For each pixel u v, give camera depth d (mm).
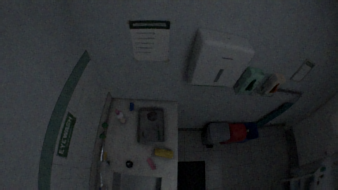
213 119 1488
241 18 439
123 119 924
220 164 1573
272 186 1223
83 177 561
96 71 791
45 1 222
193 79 656
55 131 402
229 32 518
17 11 110
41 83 326
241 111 1284
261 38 502
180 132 1855
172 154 835
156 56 689
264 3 333
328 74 492
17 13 114
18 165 150
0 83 119
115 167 780
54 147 378
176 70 786
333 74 442
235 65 542
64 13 366
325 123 711
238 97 1028
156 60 716
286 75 701
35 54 270
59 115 439
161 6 442
